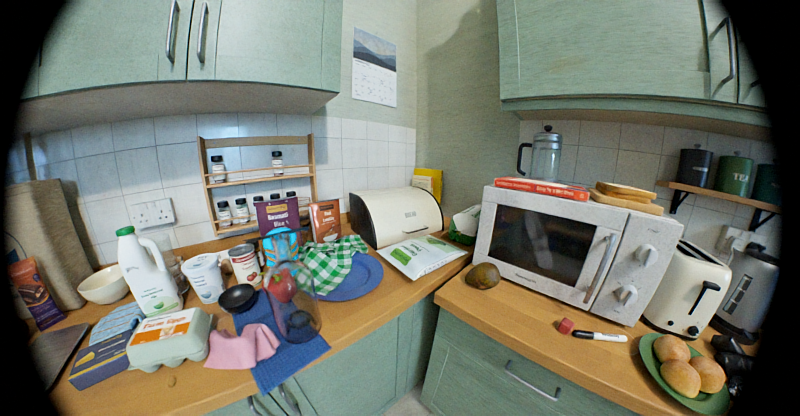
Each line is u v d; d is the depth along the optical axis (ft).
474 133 2.880
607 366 0.617
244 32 0.956
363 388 1.606
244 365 0.720
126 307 0.767
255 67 1.092
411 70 3.365
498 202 1.513
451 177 3.412
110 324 0.579
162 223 1.382
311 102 1.832
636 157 1.265
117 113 0.775
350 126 2.827
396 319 1.659
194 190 1.634
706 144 0.637
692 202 0.835
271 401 0.891
